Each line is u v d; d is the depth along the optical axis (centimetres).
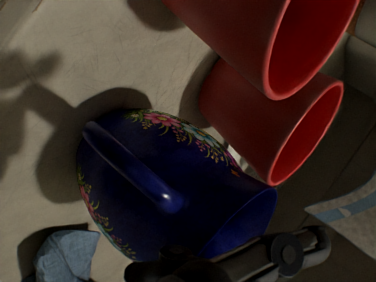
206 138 25.4
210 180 22.9
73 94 24.6
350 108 76.3
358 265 70.3
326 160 75.6
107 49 24.6
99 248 39.2
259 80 20.3
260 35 18.3
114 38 24.5
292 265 14.0
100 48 24.1
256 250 13.8
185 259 16.3
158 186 18.6
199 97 35.7
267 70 19.4
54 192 28.8
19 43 19.5
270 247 13.8
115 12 23.2
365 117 74.8
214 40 21.6
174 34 28.6
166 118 26.1
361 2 39.7
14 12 18.9
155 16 26.0
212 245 29.6
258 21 18.1
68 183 29.4
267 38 18.0
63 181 28.8
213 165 23.6
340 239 72.8
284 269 13.7
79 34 22.2
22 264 30.8
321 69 58.8
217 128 35.4
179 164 22.9
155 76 29.9
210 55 33.8
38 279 29.1
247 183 23.2
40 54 21.0
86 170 25.1
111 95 27.4
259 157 31.5
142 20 25.4
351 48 60.1
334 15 25.2
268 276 13.3
